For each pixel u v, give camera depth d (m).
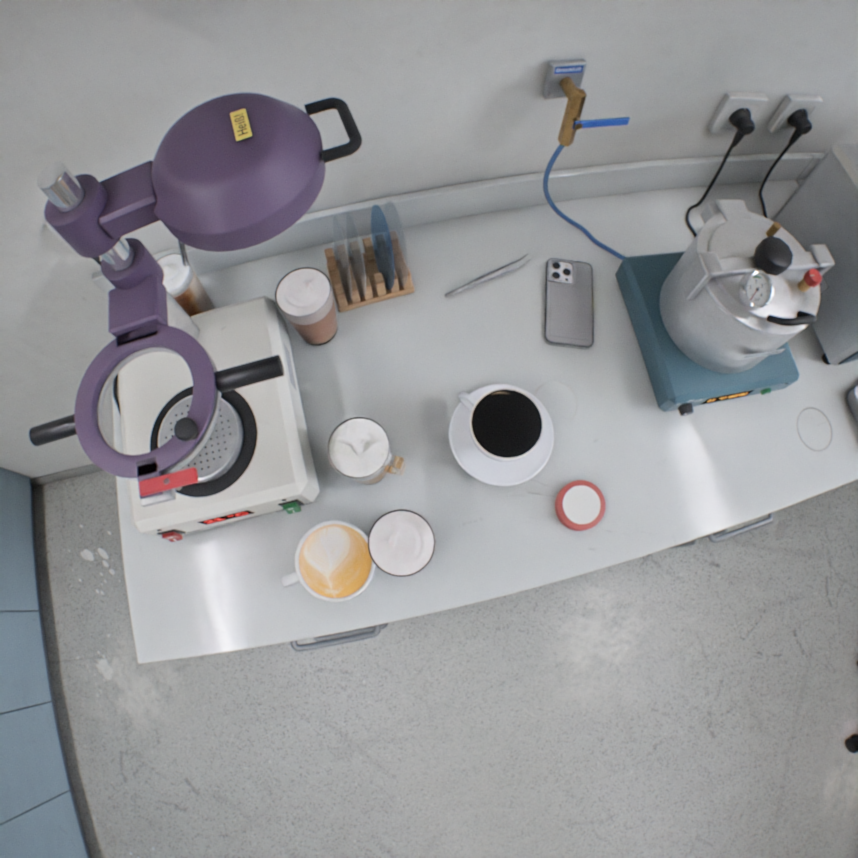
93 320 0.876
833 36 0.567
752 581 1.526
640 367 0.776
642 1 0.515
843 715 1.374
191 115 0.425
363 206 0.780
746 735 1.377
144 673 1.449
